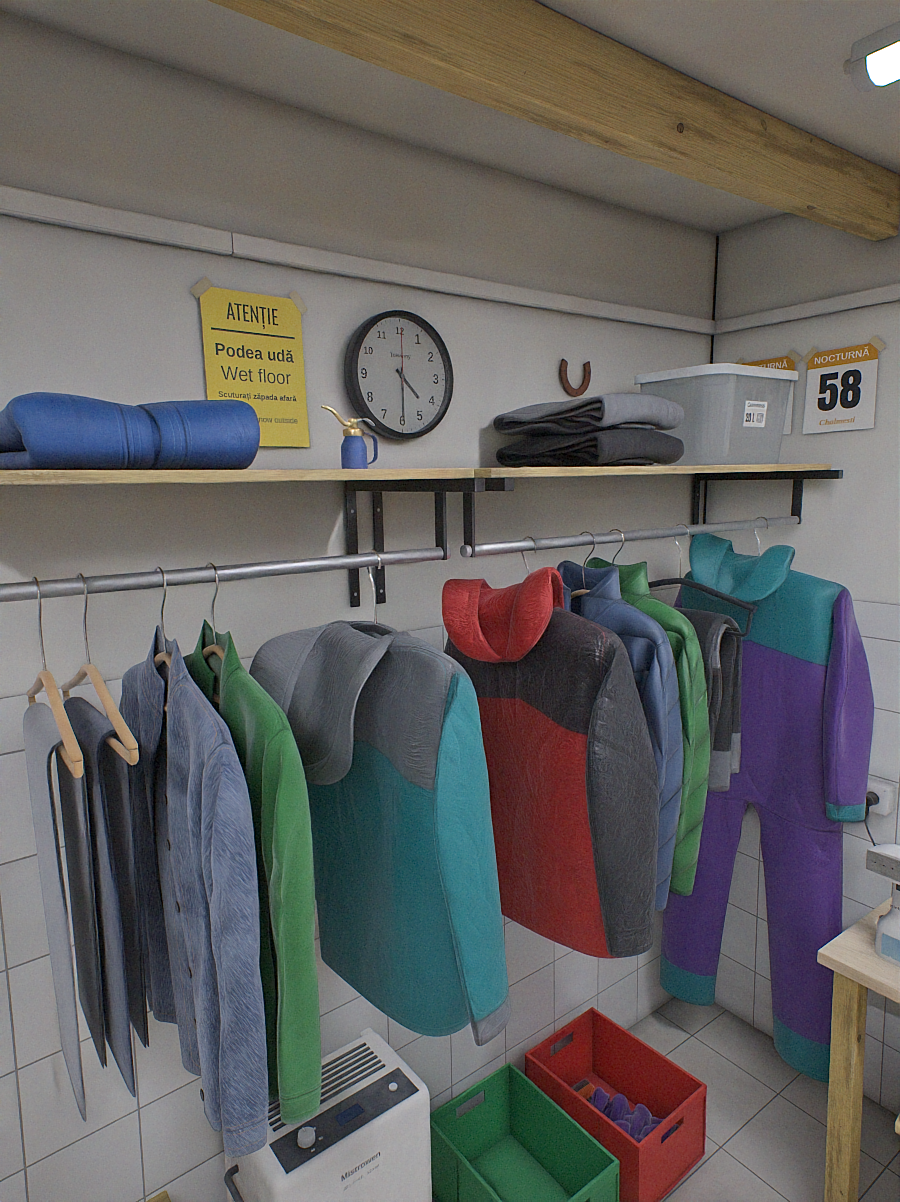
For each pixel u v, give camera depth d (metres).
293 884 1.087
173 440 1.070
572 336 2.095
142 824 1.327
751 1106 2.327
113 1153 1.582
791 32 1.337
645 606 1.706
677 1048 2.551
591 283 2.114
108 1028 1.161
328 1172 1.493
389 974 1.407
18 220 1.292
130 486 1.444
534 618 1.474
